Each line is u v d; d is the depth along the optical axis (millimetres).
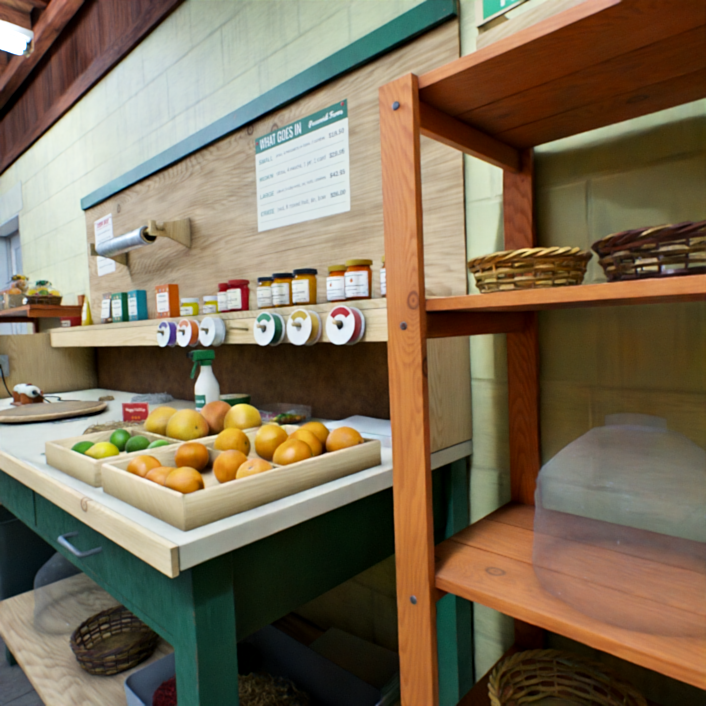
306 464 850
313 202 1492
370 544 968
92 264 2685
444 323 838
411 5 1236
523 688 980
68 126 2845
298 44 1519
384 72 1285
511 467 1103
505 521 991
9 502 1364
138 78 2235
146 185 2210
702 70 731
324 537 880
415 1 1228
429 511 773
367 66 1322
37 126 3144
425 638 782
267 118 1615
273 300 1363
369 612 1460
